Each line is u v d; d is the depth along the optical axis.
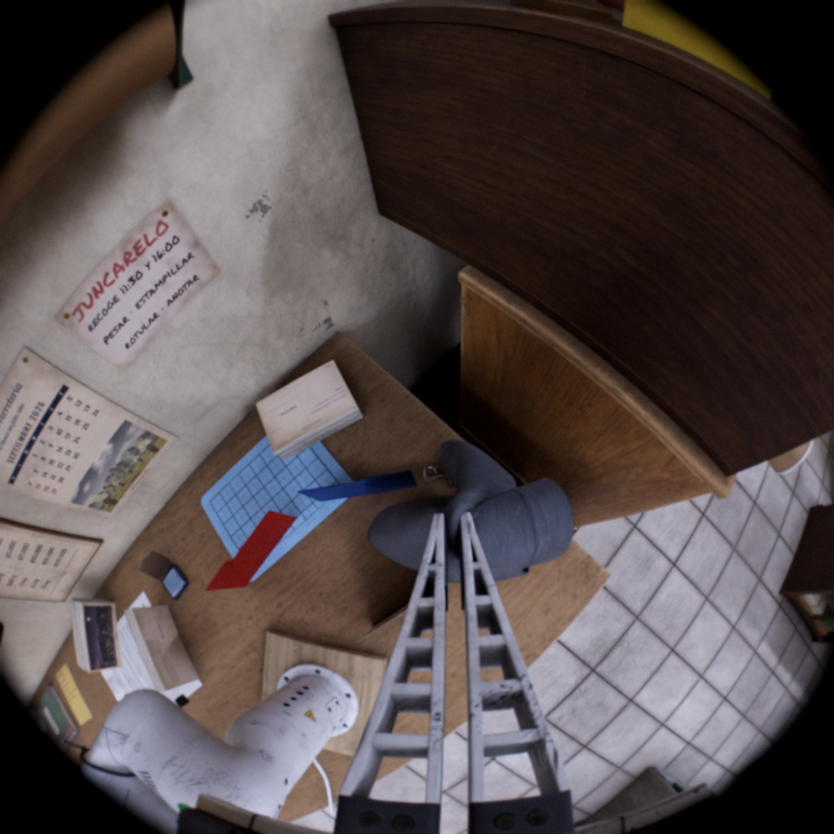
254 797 0.139
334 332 0.629
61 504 0.338
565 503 0.156
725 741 0.735
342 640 0.446
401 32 0.187
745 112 0.077
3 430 0.213
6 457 0.228
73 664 0.422
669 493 0.410
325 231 0.451
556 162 0.225
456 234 0.405
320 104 0.291
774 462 0.256
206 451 0.564
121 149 0.177
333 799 0.335
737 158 0.108
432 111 0.261
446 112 0.253
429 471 0.522
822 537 0.867
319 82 0.265
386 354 0.822
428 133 0.291
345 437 0.556
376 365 0.595
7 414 0.212
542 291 0.371
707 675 0.938
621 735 0.921
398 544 0.276
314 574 0.485
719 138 0.108
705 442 0.308
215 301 0.396
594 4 0.103
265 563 0.494
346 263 0.528
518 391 0.576
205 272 0.352
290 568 0.491
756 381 0.206
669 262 0.215
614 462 0.484
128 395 0.368
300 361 0.612
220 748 0.175
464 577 0.111
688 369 0.272
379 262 0.583
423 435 0.544
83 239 0.206
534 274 0.359
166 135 0.202
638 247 0.230
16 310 0.178
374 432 0.554
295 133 0.303
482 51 0.170
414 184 0.379
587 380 0.406
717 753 0.715
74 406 0.298
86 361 0.288
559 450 0.612
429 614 0.103
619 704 0.987
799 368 0.158
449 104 0.242
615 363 0.358
